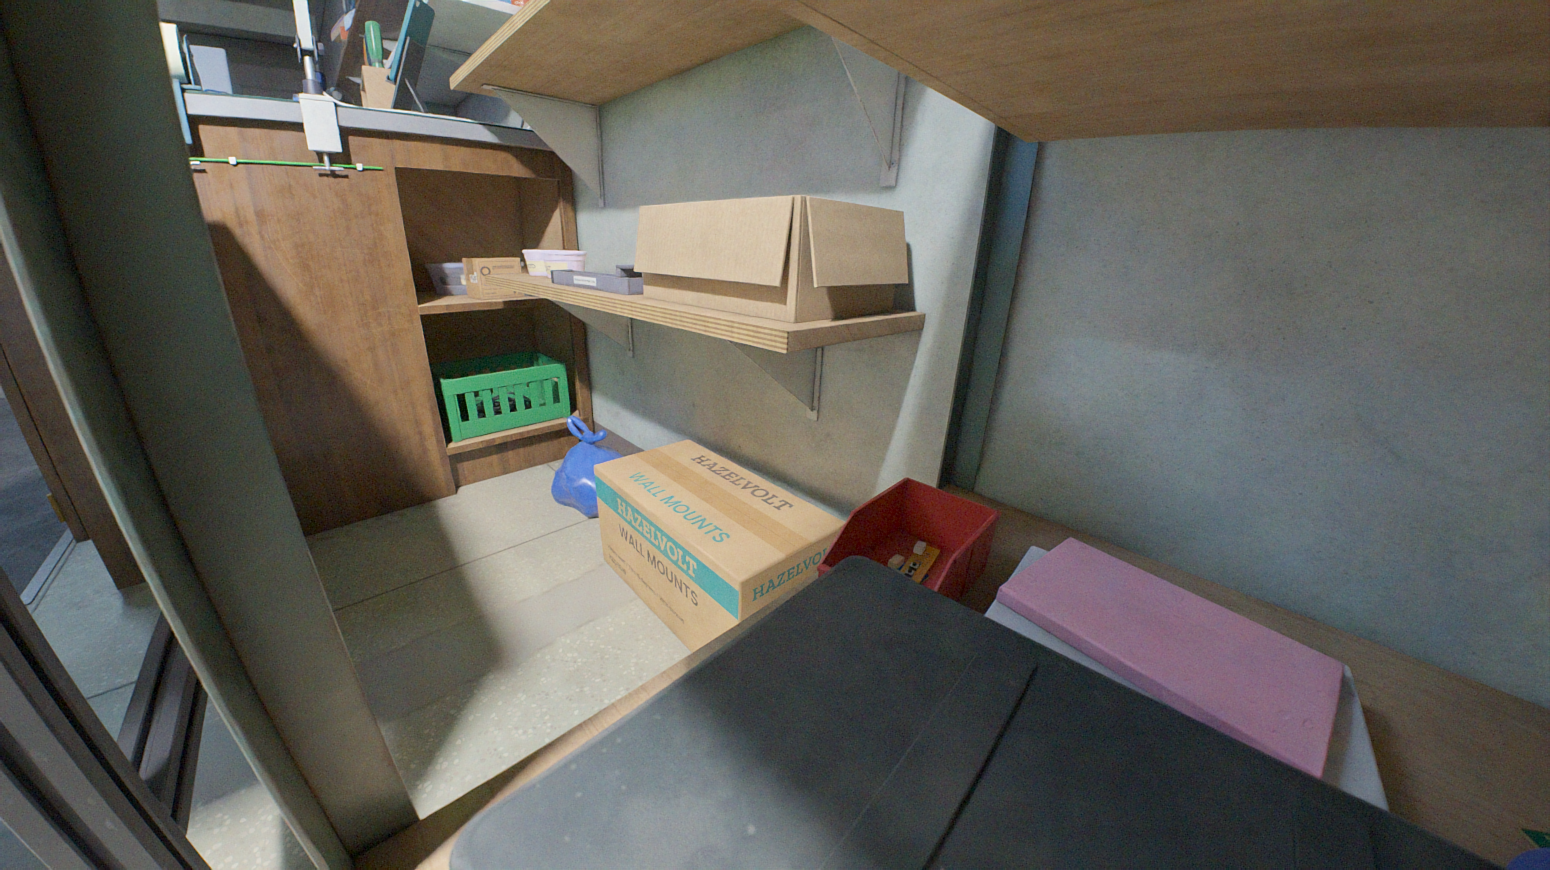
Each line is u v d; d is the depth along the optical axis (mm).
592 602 790
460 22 977
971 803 160
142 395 119
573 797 158
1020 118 331
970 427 531
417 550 898
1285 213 327
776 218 417
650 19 572
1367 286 303
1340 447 332
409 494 1034
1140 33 188
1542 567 260
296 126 747
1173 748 176
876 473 665
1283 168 322
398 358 953
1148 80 238
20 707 195
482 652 680
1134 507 447
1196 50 196
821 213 415
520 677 643
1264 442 366
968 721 188
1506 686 279
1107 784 164
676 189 840
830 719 191
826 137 601
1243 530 388
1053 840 147
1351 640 323
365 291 884
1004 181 448
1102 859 141
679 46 655
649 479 786
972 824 153
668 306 533
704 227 486
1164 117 296
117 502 103
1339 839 138
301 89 6046
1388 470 314
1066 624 283
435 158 900
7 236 81
